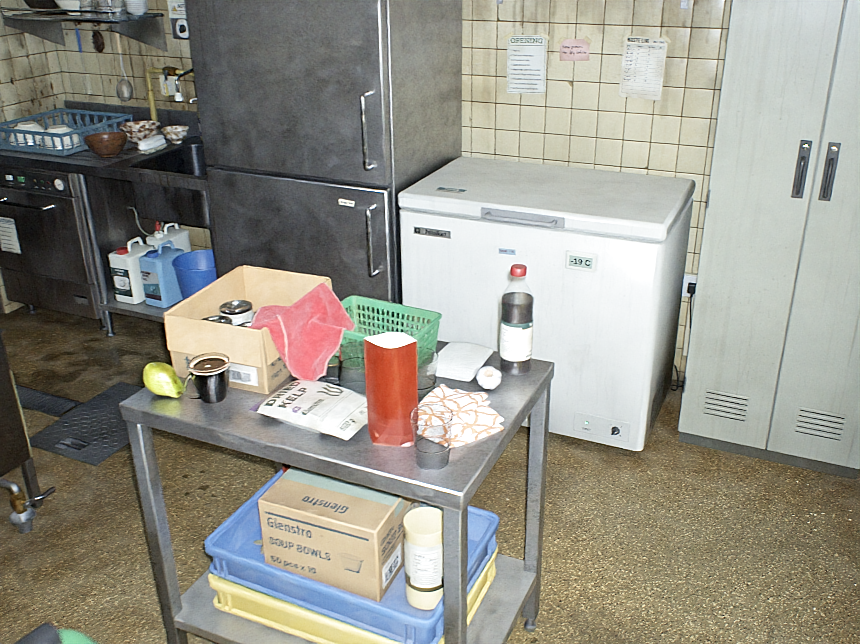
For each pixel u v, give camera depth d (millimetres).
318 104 2888
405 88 2903
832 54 2353
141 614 2333
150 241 3966
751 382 2815
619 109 3138
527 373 1894
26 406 3351
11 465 2634
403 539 2022
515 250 2822
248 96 2994
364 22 2702
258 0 2831
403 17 2806
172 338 1863
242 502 2776
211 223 3385
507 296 1855
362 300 2045
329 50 2792
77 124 4145
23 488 2863
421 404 1709
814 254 2576
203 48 2995
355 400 1730
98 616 2329
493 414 1723
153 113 3997
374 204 2947
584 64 3128
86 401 3378
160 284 3737
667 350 3069
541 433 1991
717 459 2952
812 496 2758
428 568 1867
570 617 2299
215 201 3239
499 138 3378
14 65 3963
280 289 2085
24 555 2559
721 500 2746
